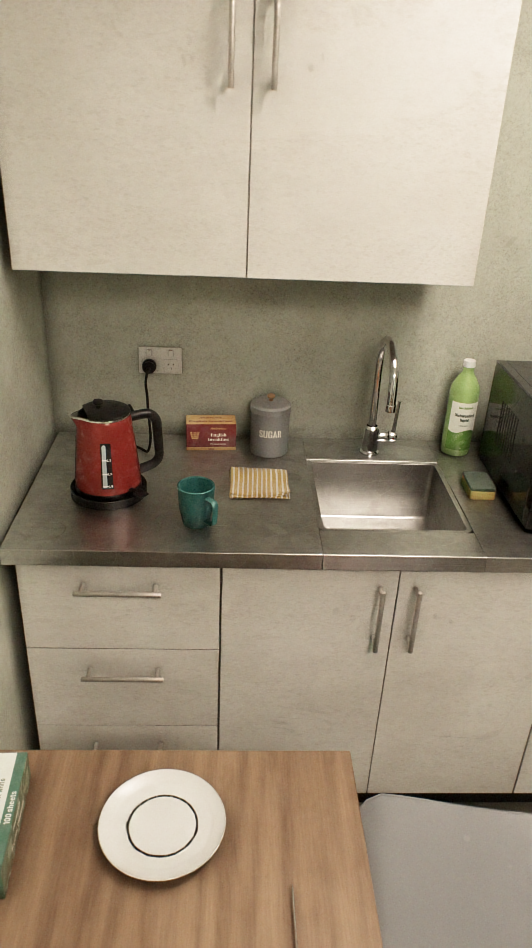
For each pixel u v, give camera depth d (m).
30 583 1.646
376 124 1.478
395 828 1.517
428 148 1.502
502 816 1.547
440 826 1.526
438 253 1.599
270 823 1.203
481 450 2.023
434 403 2.110
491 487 1.852
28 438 1.827
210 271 1.600
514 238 1.904
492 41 1.418
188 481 1.691
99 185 1.512
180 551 1.599
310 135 1.483
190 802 1.219
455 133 1.491
